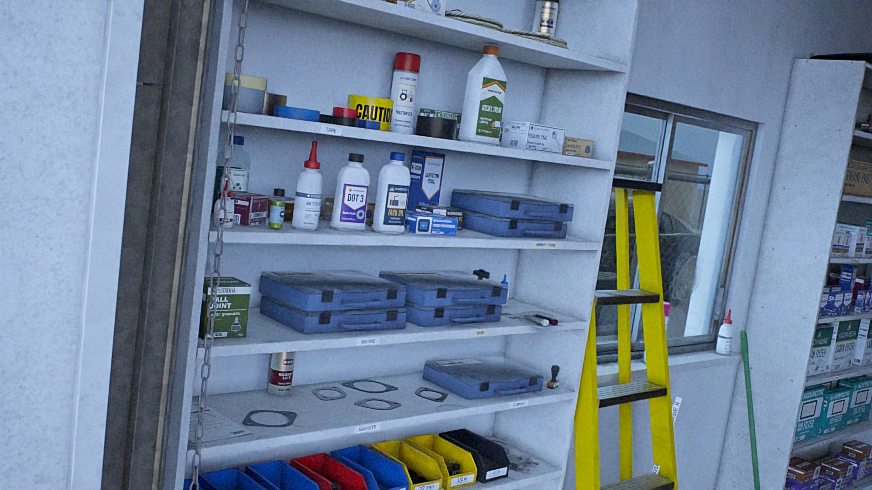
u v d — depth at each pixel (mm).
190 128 1192
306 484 2058
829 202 3501
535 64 2550
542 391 2471
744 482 3754
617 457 3286
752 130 3570
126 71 1034
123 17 1019
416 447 2376
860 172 3663
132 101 1045
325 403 2107
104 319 1072
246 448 1796
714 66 3235
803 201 3581
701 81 3195
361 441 2402
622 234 2936
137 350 1192
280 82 2028
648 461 3441
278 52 2010
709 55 3199
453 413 2192
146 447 1236
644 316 2897
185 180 1200
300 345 1840
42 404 1058
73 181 1034
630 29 2395
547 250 2606
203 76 1180
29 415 1050
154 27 1134
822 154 3525
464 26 1979
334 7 1885
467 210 2509
